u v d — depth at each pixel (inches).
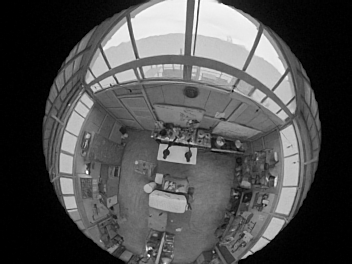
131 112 85.31
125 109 76.58
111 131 99.97
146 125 120.08
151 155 120.28
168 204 57.21
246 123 66.27
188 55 24.60
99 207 41.02
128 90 51.28
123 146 115.10
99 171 69.79
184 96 55.05
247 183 67.66
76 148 33.41
